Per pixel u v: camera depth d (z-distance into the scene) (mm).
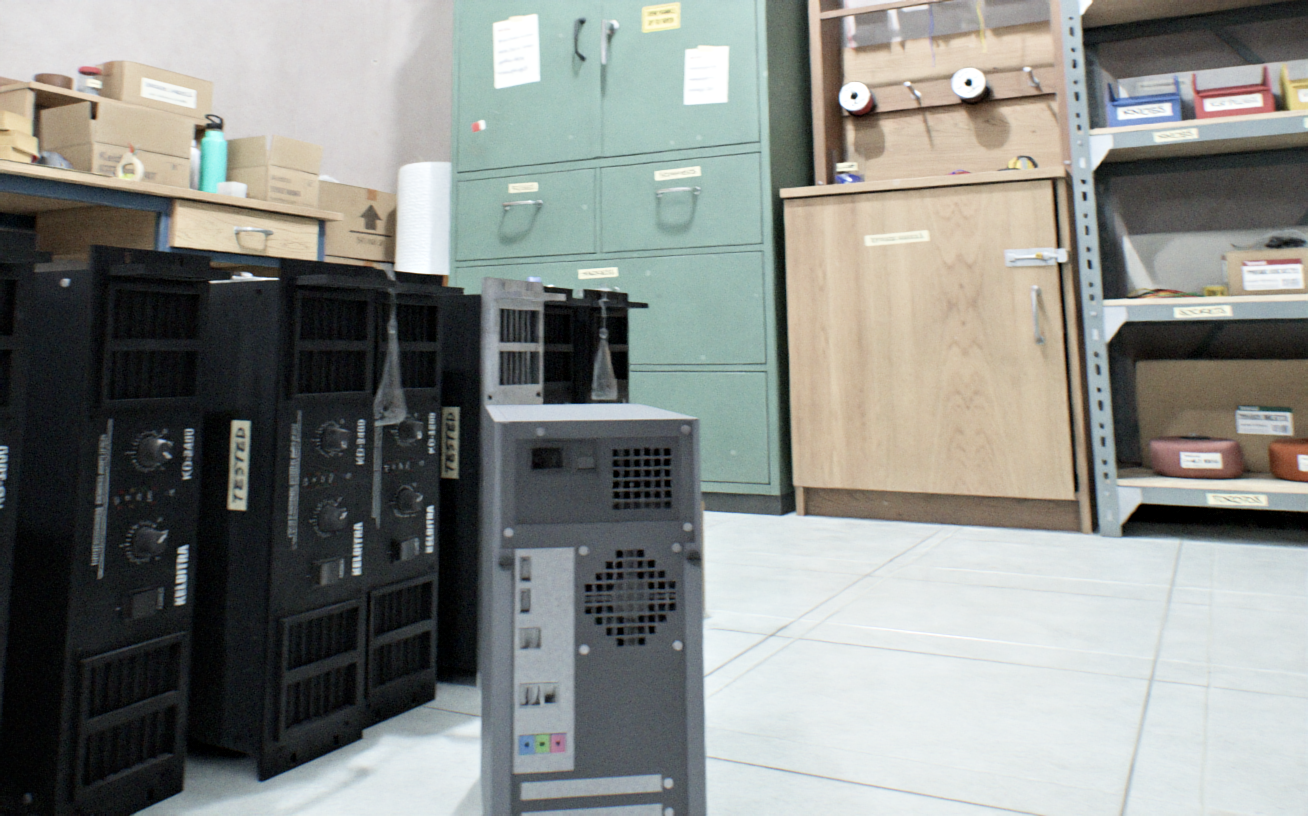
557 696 825
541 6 3380
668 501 871
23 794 947
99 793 965
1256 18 2879
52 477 988
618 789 821
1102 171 3003
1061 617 1714
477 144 3421
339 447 1167
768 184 2947
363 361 1234
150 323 1061
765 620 1707
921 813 984
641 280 3086
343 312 1219
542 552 841
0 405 881
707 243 3007
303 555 1137
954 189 2725
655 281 3065
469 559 1392
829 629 1648
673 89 3123
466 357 1438
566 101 3288
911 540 2435
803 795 1026
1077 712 1259
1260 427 2601
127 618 1004
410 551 1298
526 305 1503
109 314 1003
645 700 833
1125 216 2976
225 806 1010
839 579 2016
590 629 836
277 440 1120
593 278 3159
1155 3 2835
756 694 1334
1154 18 2962
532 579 837
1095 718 1238
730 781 1061
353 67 4373
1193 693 1326
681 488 863
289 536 1122
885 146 3284
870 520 2735
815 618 1718
